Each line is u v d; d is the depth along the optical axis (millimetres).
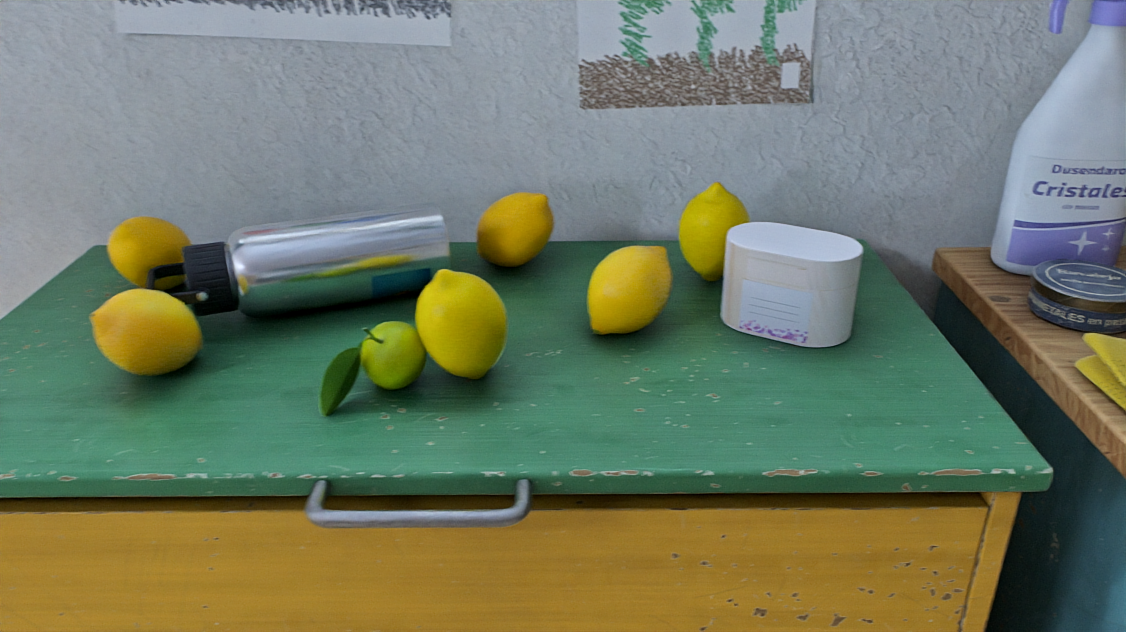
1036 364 681
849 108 838
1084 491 636
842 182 869
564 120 844
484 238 782
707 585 587
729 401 600
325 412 586
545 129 848
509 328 700
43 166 866
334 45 815
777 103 836
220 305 688
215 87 832
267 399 609
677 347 669
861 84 828
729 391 612
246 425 581
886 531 566
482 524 504
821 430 568
